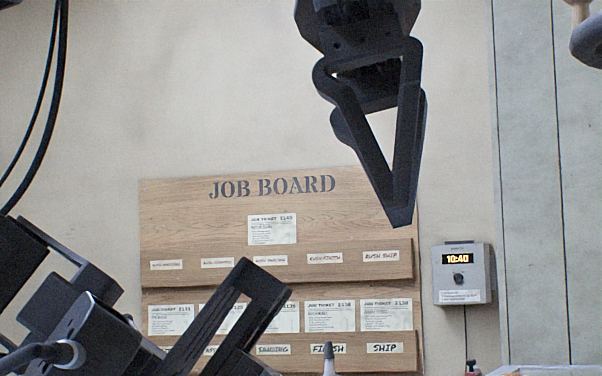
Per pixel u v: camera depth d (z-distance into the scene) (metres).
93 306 0.446
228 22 4.895
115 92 5.047
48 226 5.111
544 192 2.647
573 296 2.610
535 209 2.651
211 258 4.790
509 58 2.693
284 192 4.750
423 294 4.547
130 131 5.011
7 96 5.224
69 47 5.136
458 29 4.572
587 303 2.599
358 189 4.649
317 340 4.619
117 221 5.003
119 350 0.445
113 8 5.078
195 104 4.919
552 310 2.624
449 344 4.501
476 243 4.372
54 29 0.729
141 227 4.950
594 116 2.621
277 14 4.825
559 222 2.632
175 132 4.941
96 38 5.095
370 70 0.618
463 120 4.541
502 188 2.678
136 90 5.015
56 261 5.087
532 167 2.659
